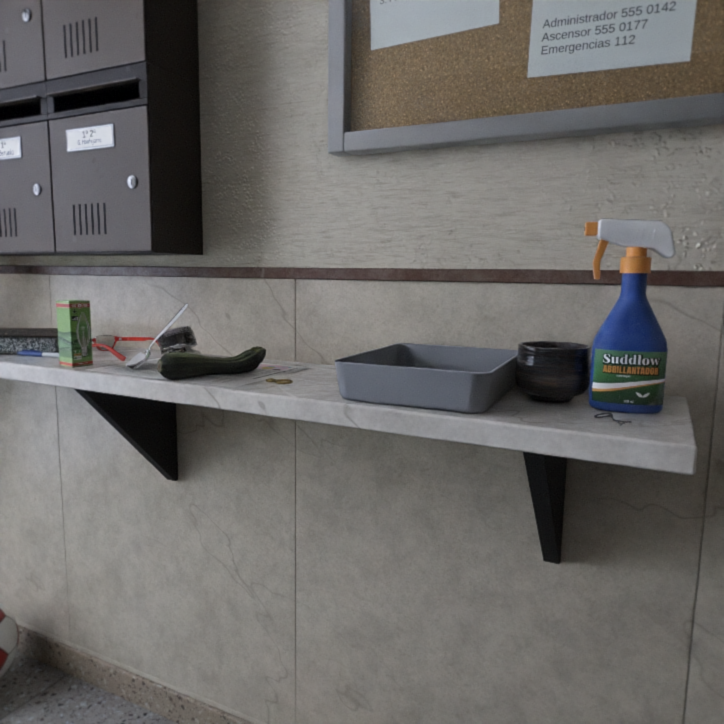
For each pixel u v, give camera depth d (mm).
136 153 1021
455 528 976
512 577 942
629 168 803
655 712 869
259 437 1133
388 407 716
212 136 1102
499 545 946
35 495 1462
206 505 1214
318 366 1027
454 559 983
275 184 1054
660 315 805
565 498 891
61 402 1378
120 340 1208
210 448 1191
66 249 1126
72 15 1049
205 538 1226
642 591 858
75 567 1426
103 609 1398
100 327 1291
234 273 1108
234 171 1090
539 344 810
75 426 1366
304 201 1032
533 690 949
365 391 733
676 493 822
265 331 1098
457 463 961
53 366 990
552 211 853
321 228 1023
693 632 834
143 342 1239
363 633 1081
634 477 844
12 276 1402
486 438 659
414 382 703
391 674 1064
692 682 842
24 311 1398
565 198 843
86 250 1103
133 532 1321
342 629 1100
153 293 1210
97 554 1385
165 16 1017
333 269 1014
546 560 903
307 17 988
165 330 996
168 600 1297
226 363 916
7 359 1060
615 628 881
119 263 1246
